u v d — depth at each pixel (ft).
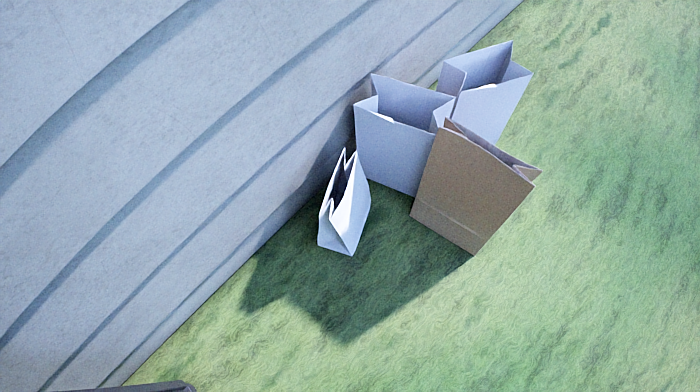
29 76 0.757
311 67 1.655
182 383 2.210
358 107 1.975
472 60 2.152
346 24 1.625
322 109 1.951
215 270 2.301
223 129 1.498
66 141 0.967
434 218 2.459
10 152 0.826
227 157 1.632
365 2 1.612
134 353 2.167
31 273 1.128
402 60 2.276
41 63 0.762
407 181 2.512
